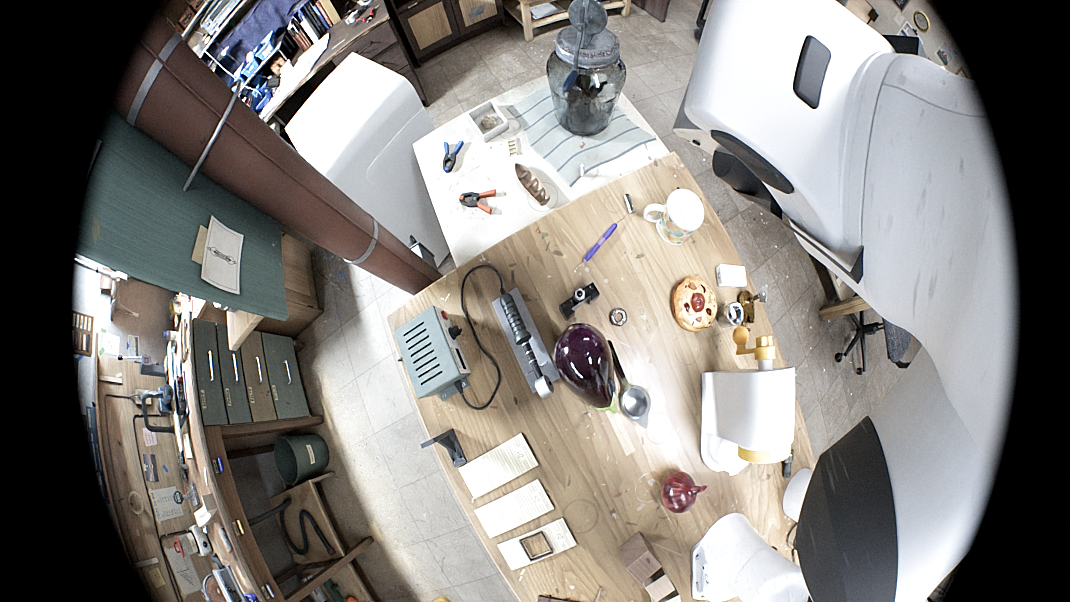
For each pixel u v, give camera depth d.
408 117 0.708
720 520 0.471
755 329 0.541
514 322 0.533
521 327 0.529
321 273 1.501
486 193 0.631
